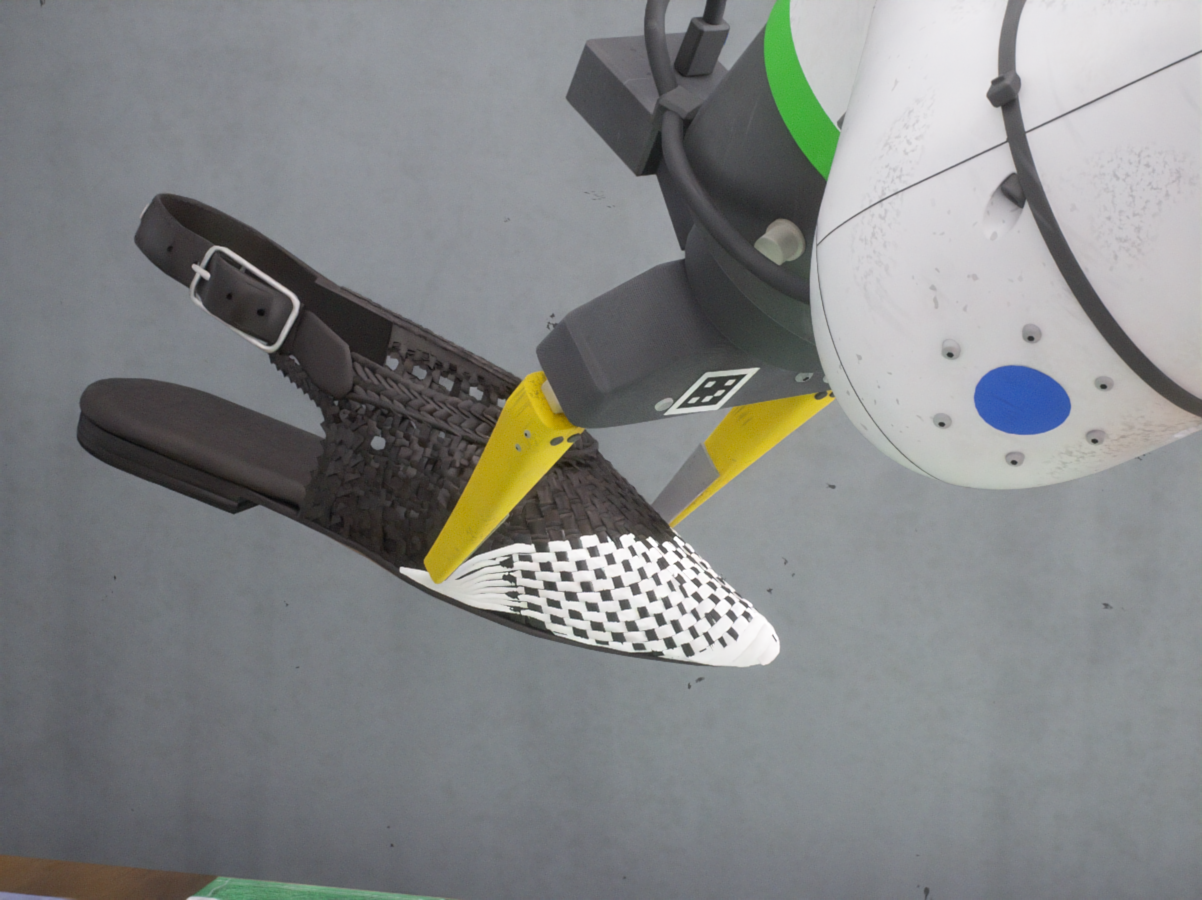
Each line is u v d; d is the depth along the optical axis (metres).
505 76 1.088
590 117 0.905
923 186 0.630
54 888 1.071
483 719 1.118
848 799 1.088
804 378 0.905
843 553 1.078
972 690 1.072
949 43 0.647
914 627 1.074
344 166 1.107
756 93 0.804
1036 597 1.062
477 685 1.117
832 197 0.656
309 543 1.127
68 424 1.146
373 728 1.129
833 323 0.651
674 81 0.853
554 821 1.116
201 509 1.136
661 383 0.863
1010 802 1.073
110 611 1.150
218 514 1.135
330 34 1.102
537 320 1.095
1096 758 1.064
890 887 1.088
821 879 1.094
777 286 0.780
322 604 1.129
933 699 1.076
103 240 1.133
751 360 0.877
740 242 0.795
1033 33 0.623
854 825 1.088
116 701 1.154
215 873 1.152
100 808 1.161
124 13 1.121
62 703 1.160
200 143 1.119
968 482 0.662
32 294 1.143
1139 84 0.597
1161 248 0.600
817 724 1.087
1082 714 1.063
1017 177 0.614
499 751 1.118
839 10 0.768
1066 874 1.071
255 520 1.131
